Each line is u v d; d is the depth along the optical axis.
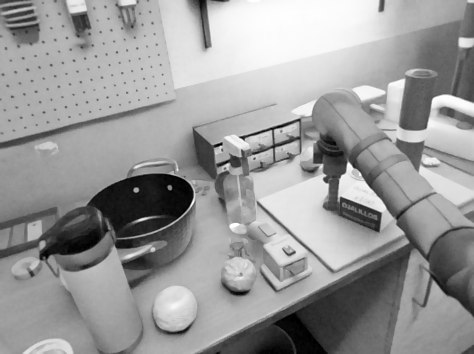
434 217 0.530
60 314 0.706
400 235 0.788
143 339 0.643
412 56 1.397
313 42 1.170
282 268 0.677
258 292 0.706
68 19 0.829
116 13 0.867
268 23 1.073
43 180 0.973
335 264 0.732
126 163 1.058
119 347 0.600
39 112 0.883
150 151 1.076
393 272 0.936
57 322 0.691
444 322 1.154
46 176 0.972
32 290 0.766
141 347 0.630
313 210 0.885
